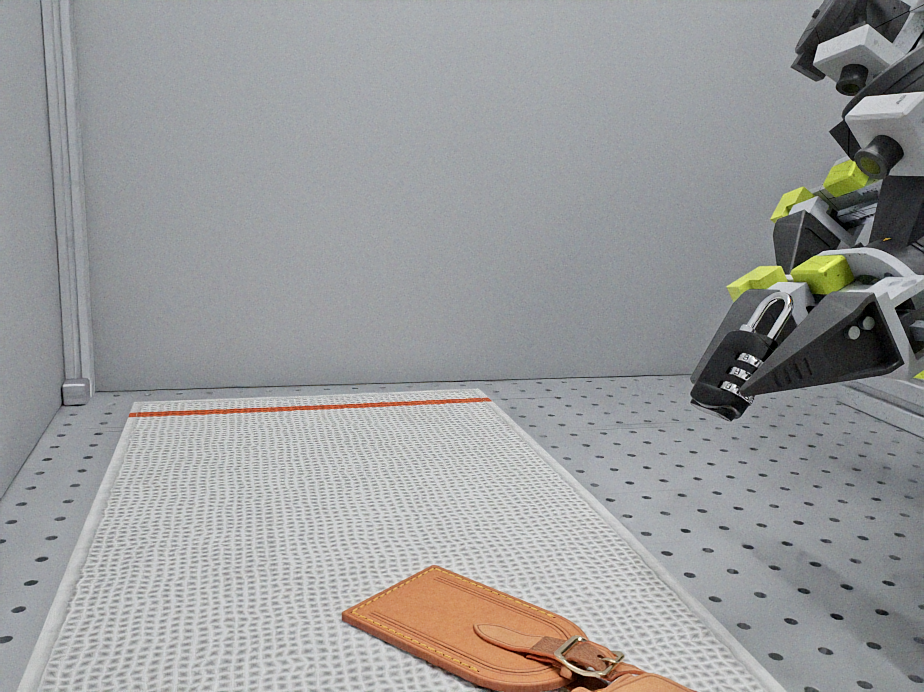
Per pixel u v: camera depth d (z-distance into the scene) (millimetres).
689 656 383
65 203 699
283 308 774
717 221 860
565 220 821
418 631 386
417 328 808
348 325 791
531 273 824
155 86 711
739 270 877
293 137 745
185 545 469
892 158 393
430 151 776
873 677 378
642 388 830
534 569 457
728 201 858
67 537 479
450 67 765
